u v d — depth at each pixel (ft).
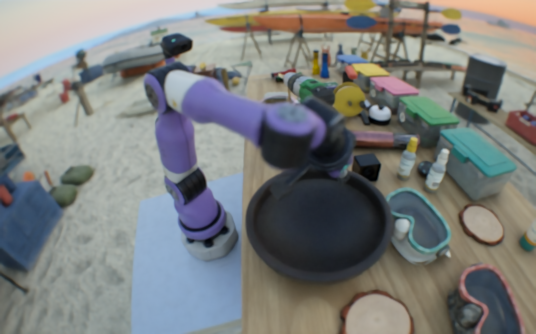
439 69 9.416
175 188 1.385
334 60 14.704
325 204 1.520
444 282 1.031
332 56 15.758
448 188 1.615
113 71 14.530
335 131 0.748
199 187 1.494
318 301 1.083
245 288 1.177
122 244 4.124
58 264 3.566
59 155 7.631
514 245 1.074
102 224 4.573
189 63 18.490
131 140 7.883
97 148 7.694
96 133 8.890
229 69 14.743
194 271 1.657
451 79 11.080
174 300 1.448
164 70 0.890
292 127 0.615
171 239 1.921
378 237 1.143
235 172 5.860
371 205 1.330
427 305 0.952
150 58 15.579
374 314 0.961
